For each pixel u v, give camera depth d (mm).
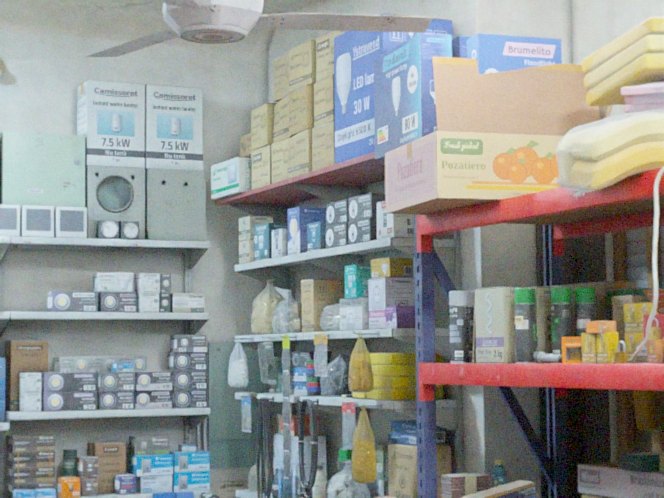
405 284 5400
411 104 4720
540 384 4213
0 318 6260
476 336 4602
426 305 4920
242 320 7059
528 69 4551
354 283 5567
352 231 5595
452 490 4762
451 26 5369
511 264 5283
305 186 6016
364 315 5532
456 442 5320
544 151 4503
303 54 5969
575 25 5455
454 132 4418
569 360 4113
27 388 6308
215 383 6950
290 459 5946
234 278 7058
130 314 6509
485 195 4432
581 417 5334
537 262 5323
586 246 5332
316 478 5872
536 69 4559
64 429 6642
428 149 4468
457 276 5355
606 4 5273
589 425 5286
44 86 6727
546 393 5291
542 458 5087
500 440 5206
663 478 4326
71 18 6727
